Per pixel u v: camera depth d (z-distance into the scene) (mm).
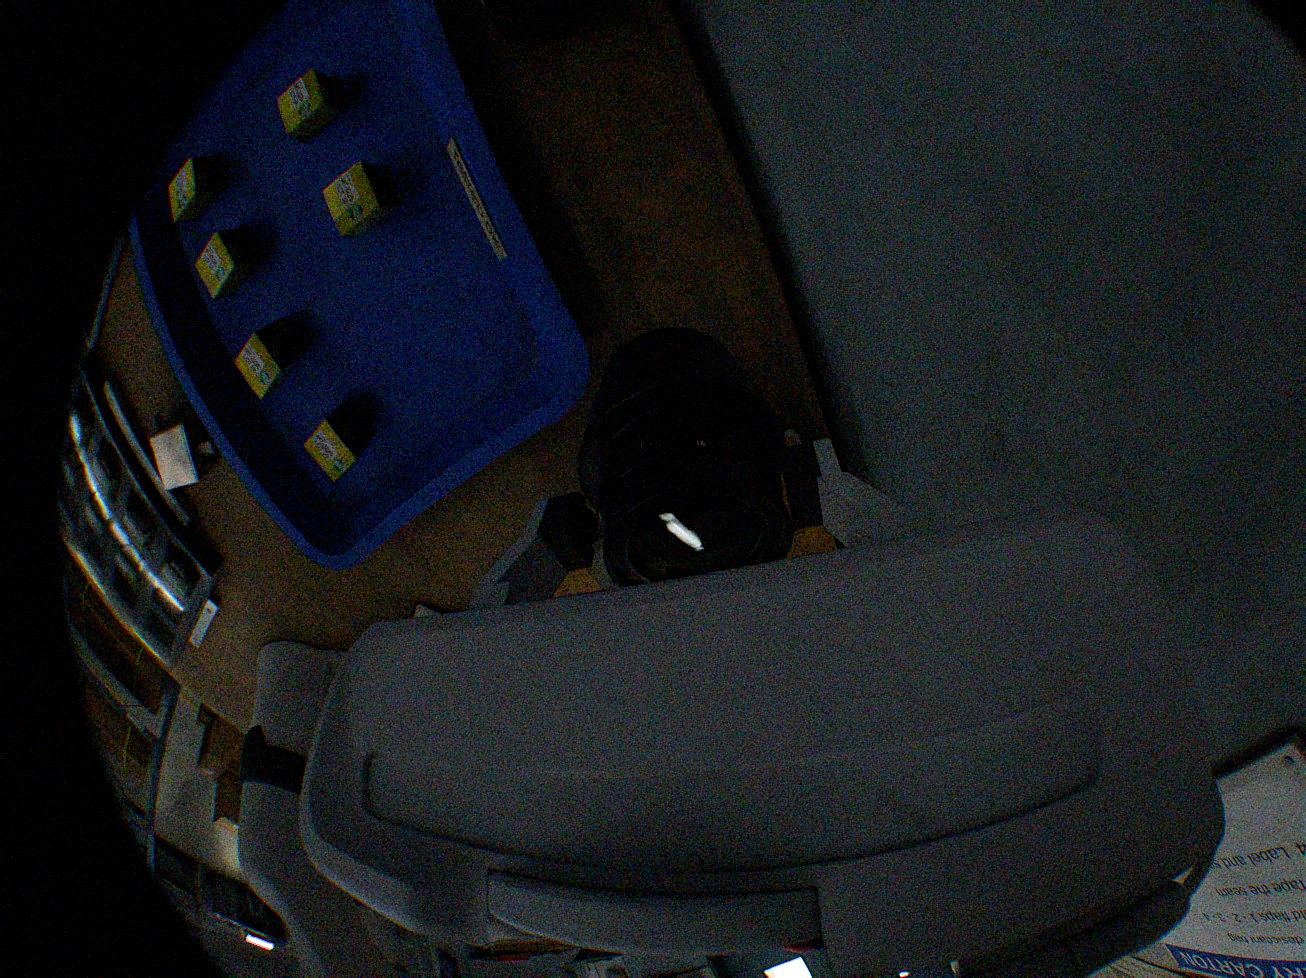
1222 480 89
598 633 78
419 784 60
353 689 74
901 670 64
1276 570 75
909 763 56
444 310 190
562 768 60
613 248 218
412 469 222
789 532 116
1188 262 67
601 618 80
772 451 136
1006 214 115
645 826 55
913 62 93
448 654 79
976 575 72
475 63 108
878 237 188
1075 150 75
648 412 112
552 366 228
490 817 56
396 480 221
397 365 192
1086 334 117
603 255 218
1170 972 140
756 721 63
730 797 57
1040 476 183
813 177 196
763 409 123
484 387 228
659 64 154
